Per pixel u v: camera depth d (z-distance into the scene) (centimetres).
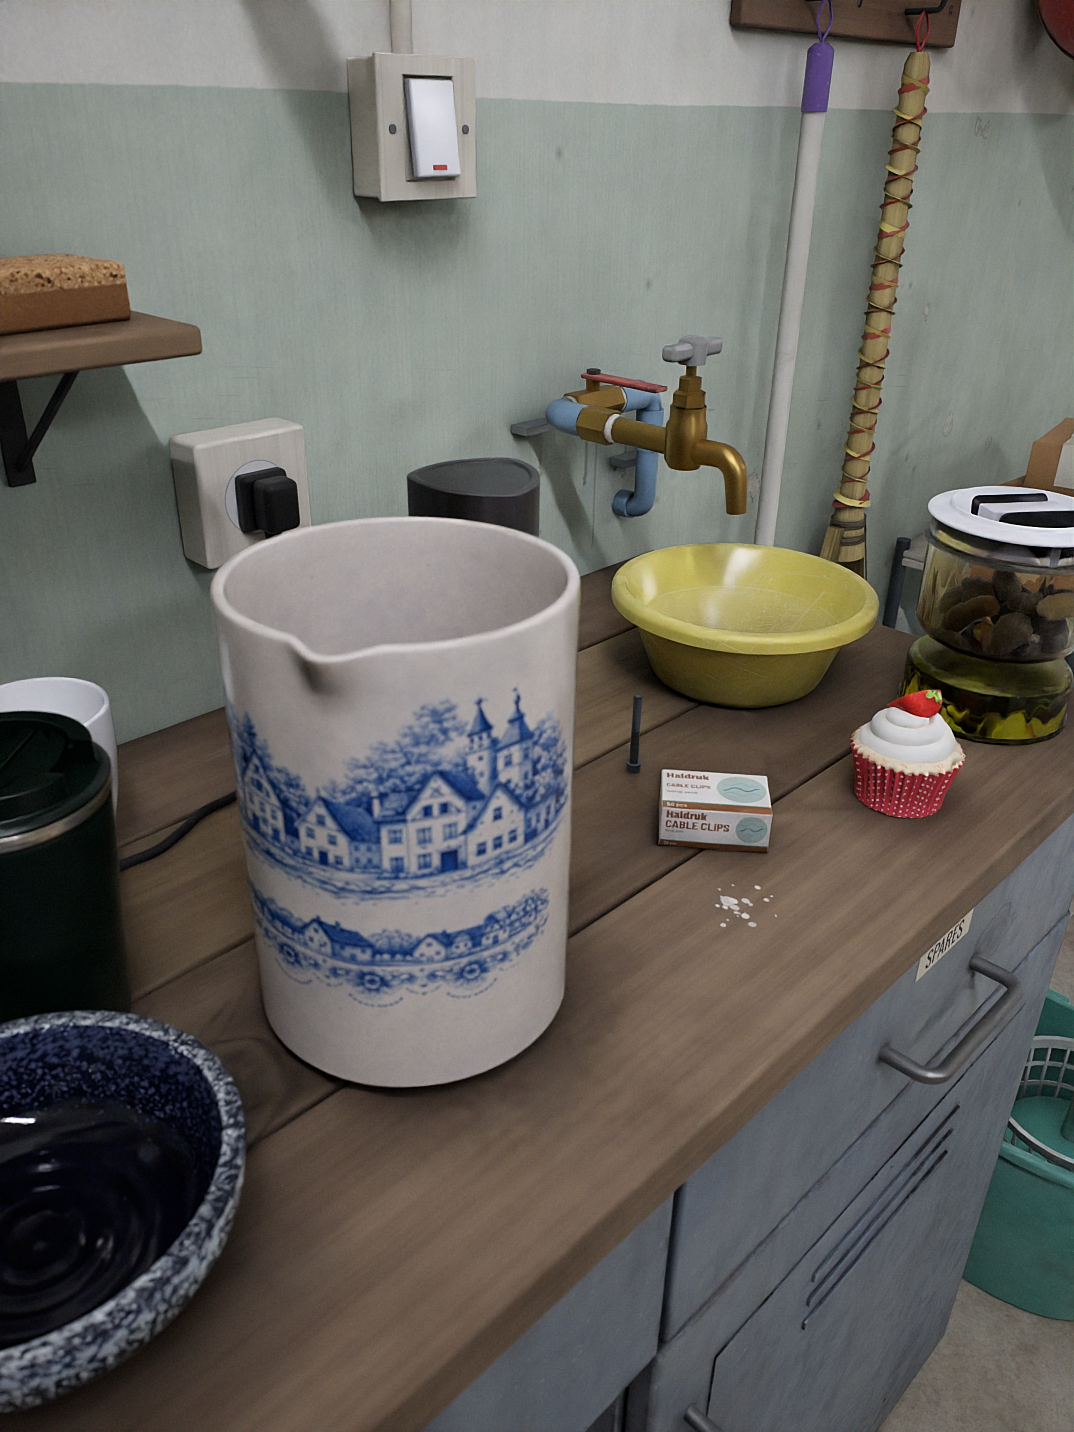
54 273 55.4
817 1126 64.2
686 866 65.6
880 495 146.2
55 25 60.2
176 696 80.0
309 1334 40.1
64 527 70.0
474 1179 46.0
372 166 74.0
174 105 66.0
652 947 59.1
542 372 94.9
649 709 83.0
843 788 73.5
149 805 70.7
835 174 115.0
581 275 94.3
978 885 66.0
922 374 143.1
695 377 81.7
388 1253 43.0
